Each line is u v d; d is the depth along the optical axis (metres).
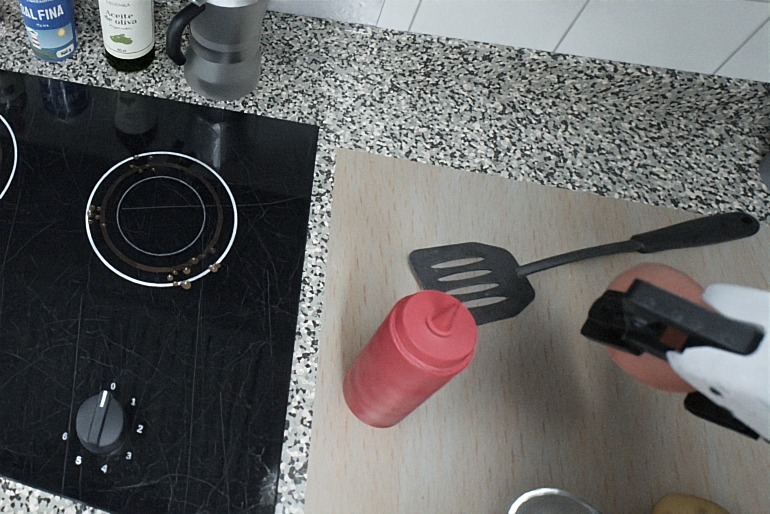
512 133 0.685
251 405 0.526
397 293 0.583
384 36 0.720
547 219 0.619
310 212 0.641
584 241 0.603
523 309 0.562
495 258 0.593
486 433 0.507
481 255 0.594
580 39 0.666
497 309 0.561
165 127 0.712
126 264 0.612
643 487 0.478
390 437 0.509
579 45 0.672
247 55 0.691
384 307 0.575
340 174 0.665
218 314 0.576
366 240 0.617
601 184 0.640
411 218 0.629
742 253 0.586
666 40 0.640
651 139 0.670
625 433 0.501
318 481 0.494
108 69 0.780
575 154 0.664
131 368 0.551
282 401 0.527
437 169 0.662
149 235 0.630
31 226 0.644
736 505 0.467
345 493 0.487
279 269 0.599
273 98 0.736
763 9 0.588
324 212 0.640
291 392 0.536
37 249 0.627
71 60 0.794
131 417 0.526
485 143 0.680
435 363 0.389
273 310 0.575
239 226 0.630
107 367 0.553
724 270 0.577
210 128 0.707
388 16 0.712
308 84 0.746
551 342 0.547
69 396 0.540
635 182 0.639
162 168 0.678
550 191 0.638
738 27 0.608
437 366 0.392
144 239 0.627
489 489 0.483
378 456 0.502
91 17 0.830
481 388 0.528
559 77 0.697
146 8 0.699
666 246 0.579
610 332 0.346
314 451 0.507
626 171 0.648
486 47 0.699
